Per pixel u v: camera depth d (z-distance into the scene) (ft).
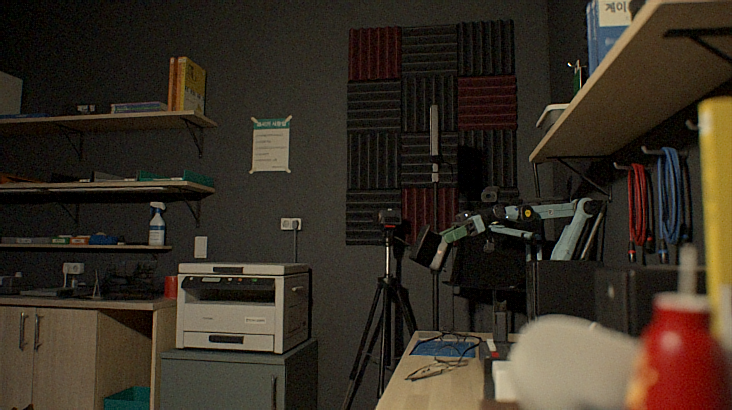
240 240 9.613
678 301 0.934
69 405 7.894
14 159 10.610
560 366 1.133
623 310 2.148
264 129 9.729
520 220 5.451
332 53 9.650
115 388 8.352
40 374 8.026
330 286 9.252
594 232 5.569
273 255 9.480
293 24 9.835
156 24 10.334
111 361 8.267
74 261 10.154
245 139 9.781
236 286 7.685
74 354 7.957
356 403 8.986
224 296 9.045
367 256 9.191
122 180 8.975
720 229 1.305
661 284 2.111
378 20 9.561
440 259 5.026
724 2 2.116
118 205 10.101
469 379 3.798
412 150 9.164
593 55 3.676
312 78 9.670
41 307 8.129
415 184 9.041
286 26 9.856
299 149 9.584
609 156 5.508
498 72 8.995
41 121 9.496
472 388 3.542
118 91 10.337
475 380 3.768
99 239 9.777
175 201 9.904
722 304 1.288
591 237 5.552
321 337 9.195
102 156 10.262
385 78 9.321
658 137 4.193
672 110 3.748
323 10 9.760
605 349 1.035
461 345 5.153
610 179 5.485
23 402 8.034
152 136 10.115
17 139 10.643
